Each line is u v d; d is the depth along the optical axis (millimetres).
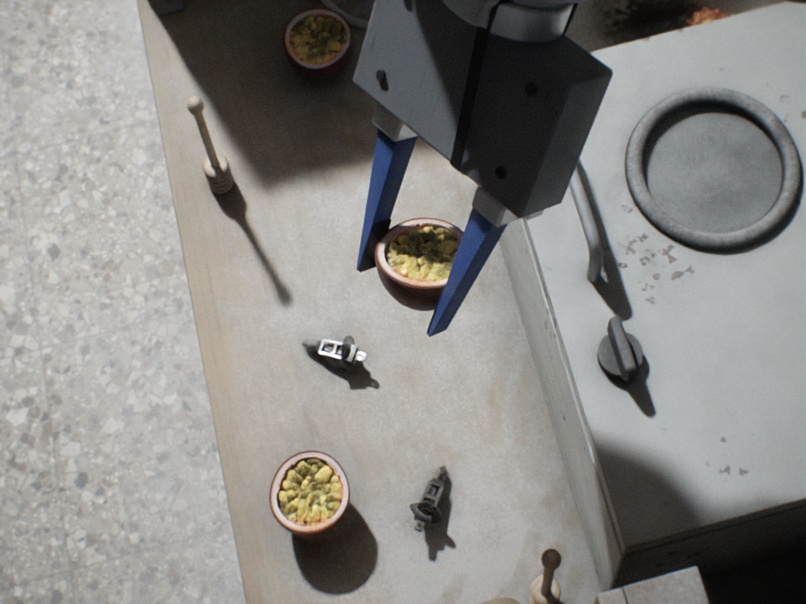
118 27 2046
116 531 1735
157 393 1807
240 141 1063
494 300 997
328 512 907
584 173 886
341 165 1049
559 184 680
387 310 998
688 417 816
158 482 1758
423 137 701
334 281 1010
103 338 1843
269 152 1057
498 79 658
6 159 1965
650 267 857
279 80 1083
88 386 1816
